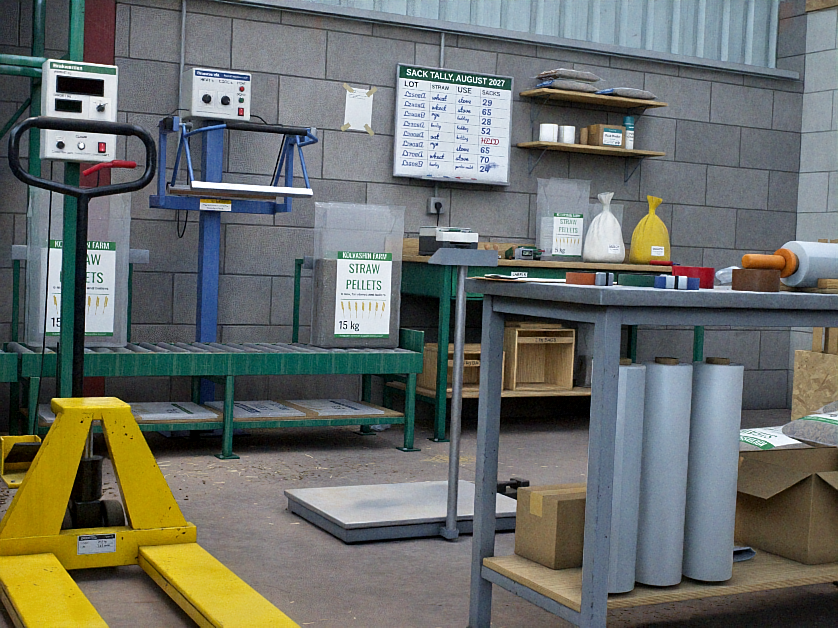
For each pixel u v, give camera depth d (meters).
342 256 5.425
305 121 6.046
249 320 5.977
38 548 3.066
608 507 2.416
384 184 6.267
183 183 5.735
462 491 4.167
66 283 4.523
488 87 6.458
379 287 5.517
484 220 6.553
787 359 7.627
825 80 7.386
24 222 5.457
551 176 6.732
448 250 3.628
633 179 6.990
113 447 3.160
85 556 3.122
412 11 6.648
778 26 7.815
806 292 2.742
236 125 4.869
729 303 2.501
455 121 6.380
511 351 6.103
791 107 7.512
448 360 5.900
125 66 5.620
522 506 2.832
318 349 5.370
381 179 6.257
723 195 7.305
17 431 5.115
